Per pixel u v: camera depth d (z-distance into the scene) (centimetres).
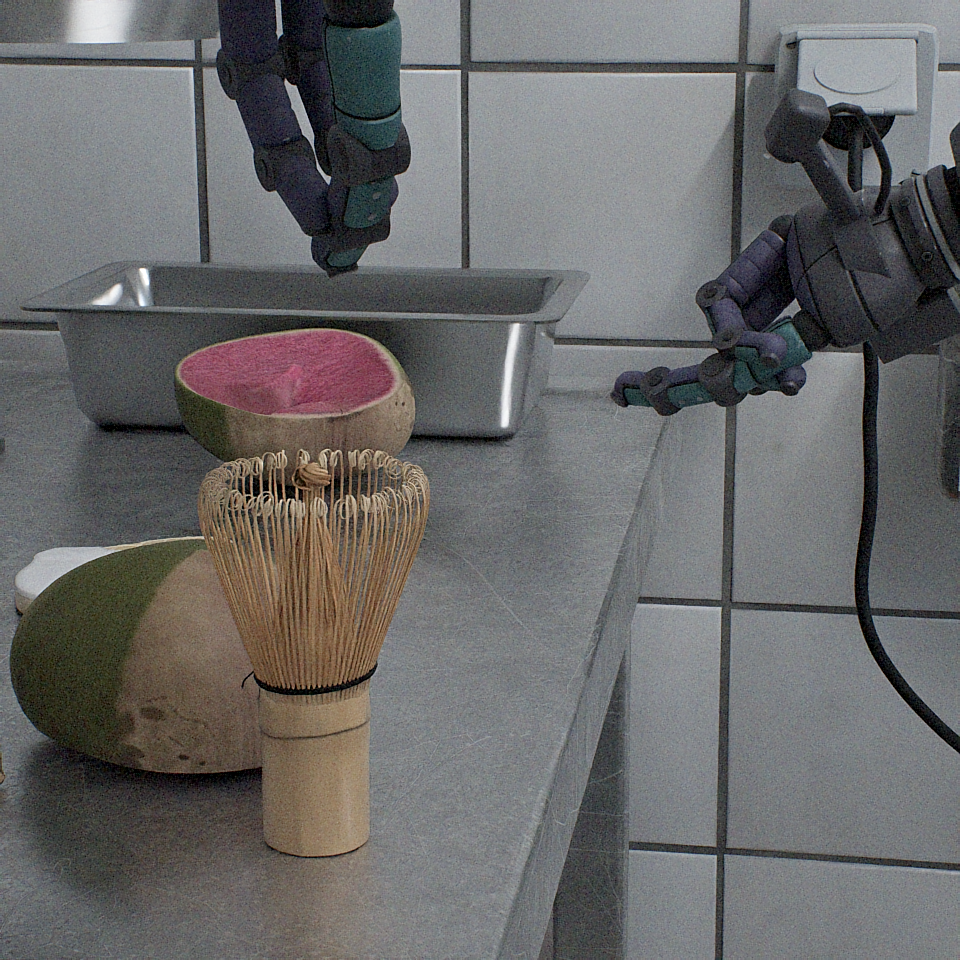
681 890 131.9
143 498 96.2
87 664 63.6
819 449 124.4
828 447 124.3
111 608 64.2
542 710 69.5
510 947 55.1
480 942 53.5
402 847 59.1
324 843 58.5
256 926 54.5
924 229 70.1
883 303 70.6
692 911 132.1
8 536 90.1
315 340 101.4
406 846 59.2
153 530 90.9
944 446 113.8
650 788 130.7
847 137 111.3
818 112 68.1
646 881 132.1
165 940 53.8
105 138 126.6
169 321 106.8
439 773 64.3
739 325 72.4
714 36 120.0
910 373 122.7
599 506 94.6
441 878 57.2
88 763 65.3
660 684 129.1
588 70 121.7
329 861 58.3
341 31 44.9
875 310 70.6
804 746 128.6
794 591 126.5
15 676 66.0
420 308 118.3
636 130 121.8
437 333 104.9
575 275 116.1
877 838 129.3
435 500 95.7
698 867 131.4
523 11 121.3
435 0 121.9
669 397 73.3
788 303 74.8
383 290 118.5
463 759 65.4
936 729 113.8
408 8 122.2
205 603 64.1
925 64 113.4
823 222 72.0
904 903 129.9
